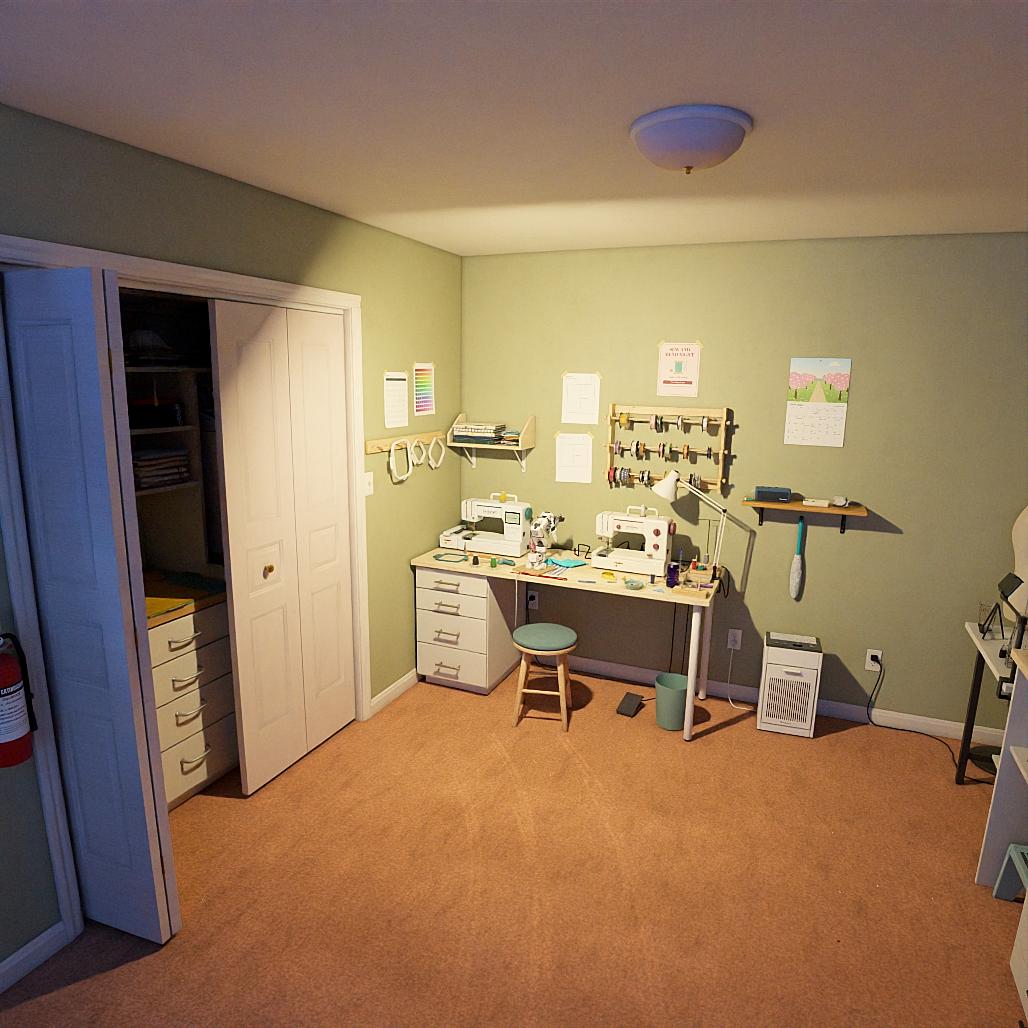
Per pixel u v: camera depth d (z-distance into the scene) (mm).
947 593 3297
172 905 2074
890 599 3406
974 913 2234
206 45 1400
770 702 3409
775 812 2795
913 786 2973
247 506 2682
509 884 2377
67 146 1856
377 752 3208
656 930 2178
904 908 2264
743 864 2487
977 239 3001
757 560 3635
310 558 3059
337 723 3350
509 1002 1910
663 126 1755
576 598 4092
